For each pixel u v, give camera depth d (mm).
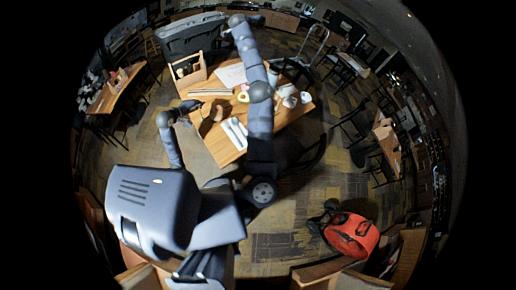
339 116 2100
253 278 927
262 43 2515
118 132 972
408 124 3199
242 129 708
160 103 1351
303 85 2140
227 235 250
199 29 717
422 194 2020
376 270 740
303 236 1248
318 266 977
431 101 2029
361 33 2683
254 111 378
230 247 316
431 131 2430
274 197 359
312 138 1741
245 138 691
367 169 1866
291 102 827
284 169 989
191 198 124
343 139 1916
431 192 1516
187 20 532
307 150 1067
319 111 1984
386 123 1060
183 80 645
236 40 296
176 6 1955
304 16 4146
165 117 320
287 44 2822
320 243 1249
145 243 58
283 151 1037
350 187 1635
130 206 69
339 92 2443
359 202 1590
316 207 1411
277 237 1189
